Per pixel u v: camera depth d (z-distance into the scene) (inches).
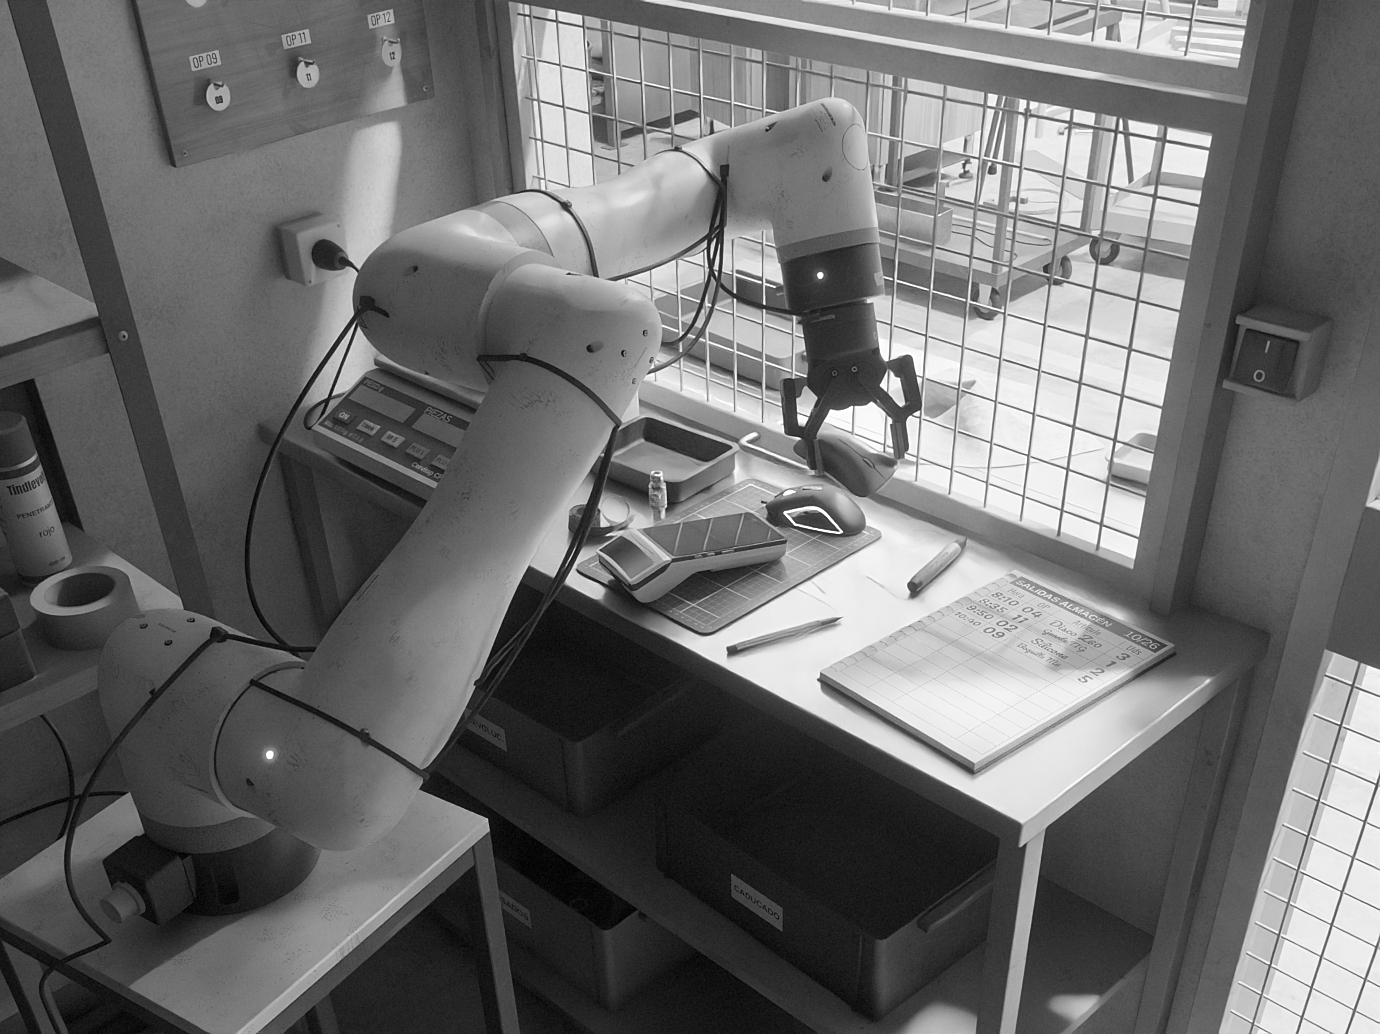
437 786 106.94
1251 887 67.87
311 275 80.36
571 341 47.31
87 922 49.47
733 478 75.99
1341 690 63.85
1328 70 51.32
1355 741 116.84
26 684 66.60
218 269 78.86
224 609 88.16
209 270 78.54
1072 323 182.37
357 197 82.57
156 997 49.98
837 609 65.95
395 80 80.54
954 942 73.04
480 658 47.20
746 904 75.36
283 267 81.27
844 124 58.28
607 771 83.85
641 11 70.40
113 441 78.98
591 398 47.50
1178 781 70.09
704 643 64.38
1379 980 97.58
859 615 65.48
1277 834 66.04
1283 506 59.84
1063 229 60.25
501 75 79.63
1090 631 62.80
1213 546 62.95
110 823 57.26
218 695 46.55
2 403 74.22
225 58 73.87
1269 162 52.94
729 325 90.98
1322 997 96.67
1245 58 54.25
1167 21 188.72
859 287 59.79
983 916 73.88
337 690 45.14
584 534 47.93
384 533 93.81
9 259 71.55
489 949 59.58
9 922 53.27
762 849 81.54
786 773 85.29
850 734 58.88
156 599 71.77
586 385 47.36
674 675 91.64
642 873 80.74
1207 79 55.55
